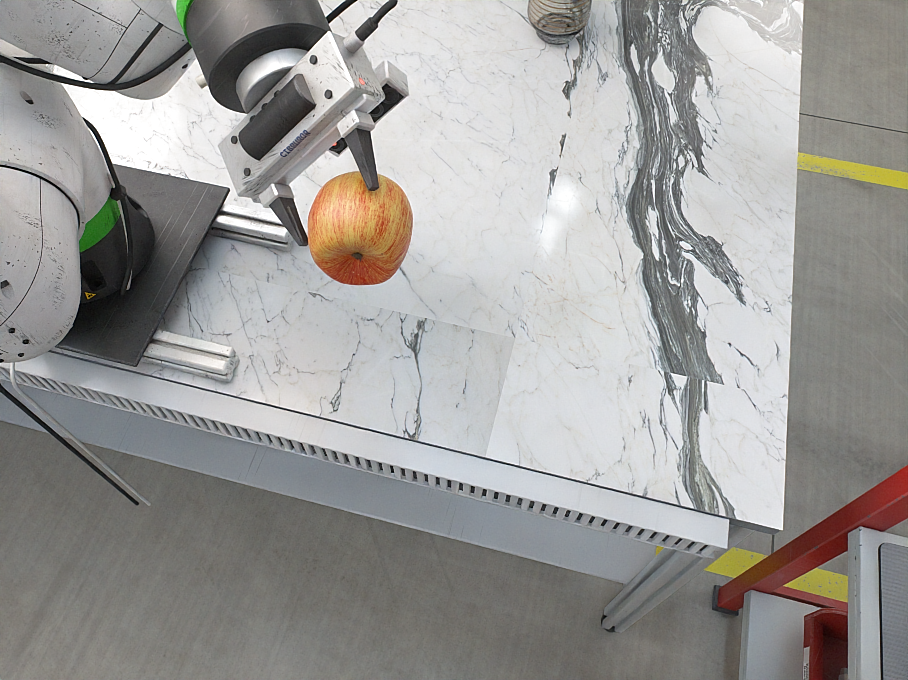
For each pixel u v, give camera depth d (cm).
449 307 85.0
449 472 75.5
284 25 50.4
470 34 108.3
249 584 142.5
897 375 164.9
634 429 77.5
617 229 90.6
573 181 94.4
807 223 186.1
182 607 140.4
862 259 180.6
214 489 151.8
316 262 52.3
